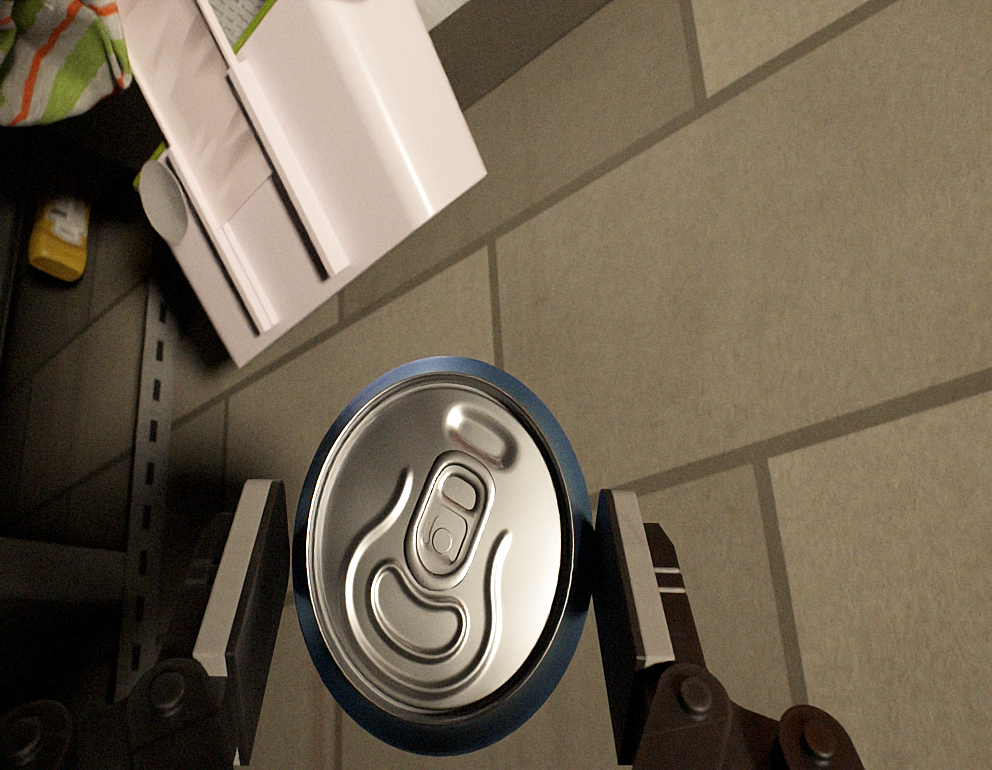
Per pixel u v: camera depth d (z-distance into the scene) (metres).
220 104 0.516
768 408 0.469
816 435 0.448
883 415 0.427
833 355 0.451
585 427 0.552
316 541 0.150
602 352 0.555
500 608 0.147
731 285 0.501
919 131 0.445
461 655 0.145
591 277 0.575
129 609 0.827
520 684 0.141
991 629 0.376
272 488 0.148
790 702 0.429
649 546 0.151
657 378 0.522
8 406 1.320
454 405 0.154
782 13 0.517
